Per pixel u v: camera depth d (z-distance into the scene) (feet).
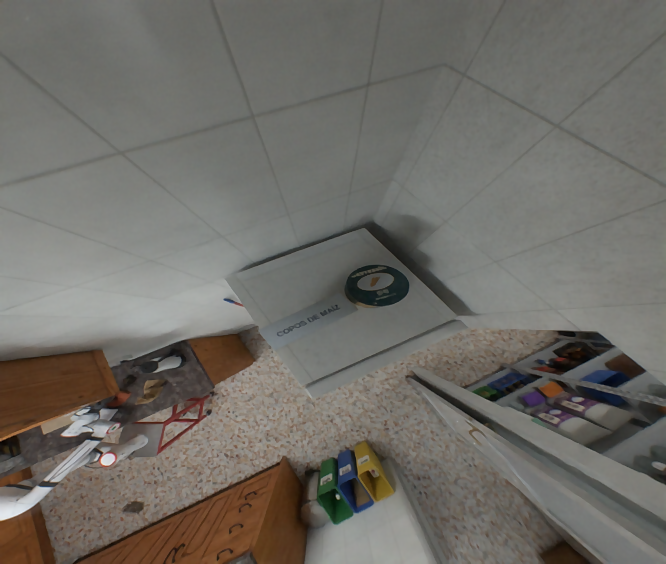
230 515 4.952
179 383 4.677
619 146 0.762
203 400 6.554
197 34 0.620
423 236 1.990
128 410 4.508
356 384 7.243
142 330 3.082
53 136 0.708
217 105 0.806
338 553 4.447
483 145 1.102
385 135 1.295
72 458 3.456
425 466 6.439
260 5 0.614
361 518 4.989
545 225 1.118
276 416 6.945
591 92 0.734
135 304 2.171
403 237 2.272
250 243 1.905
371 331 1.984
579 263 1.109
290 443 6.685
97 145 0.779
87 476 6.461
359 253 2.269
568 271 1.178
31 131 0.676
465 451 6.555
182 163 0.967
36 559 5.519
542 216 1.102
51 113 0.656
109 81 0.640
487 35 0.838
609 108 0.727
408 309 2.052
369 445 6.640
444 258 1.959
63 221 1.008
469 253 1.673
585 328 1.319
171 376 4.728
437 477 6.344
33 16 0.496
